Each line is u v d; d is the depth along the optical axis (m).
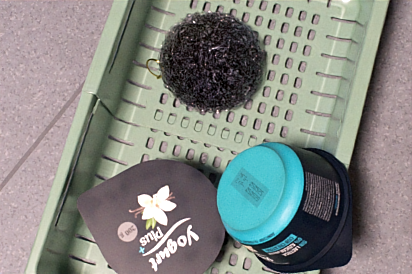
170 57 0.683
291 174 0.577
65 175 0.626
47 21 0.737
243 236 0.590
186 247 0.627
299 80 0.721
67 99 0.721
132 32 0.690
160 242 0.628
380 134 0.709
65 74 0.726
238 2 0.738
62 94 0.722
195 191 0.636
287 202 0.570
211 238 0.628
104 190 0.637
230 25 0.691
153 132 0.708
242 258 0.683
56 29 0.736
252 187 0.591
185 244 0.627
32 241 0.694
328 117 0.701
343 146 0.625
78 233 0.685
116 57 0.664
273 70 0.717
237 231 0.591
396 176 0.700
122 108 0.708
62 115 0.718
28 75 0.726
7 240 0.694
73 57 0.729
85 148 0.654
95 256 0.685
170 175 0.639
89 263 0.689
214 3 0.731
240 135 0.706
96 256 0.685
